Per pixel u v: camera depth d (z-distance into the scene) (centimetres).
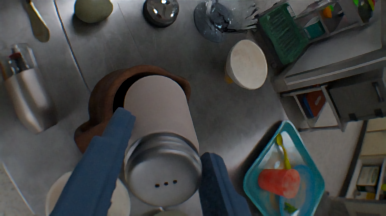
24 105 22.1
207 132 44.8
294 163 56.0
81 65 34.5
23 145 23.1
